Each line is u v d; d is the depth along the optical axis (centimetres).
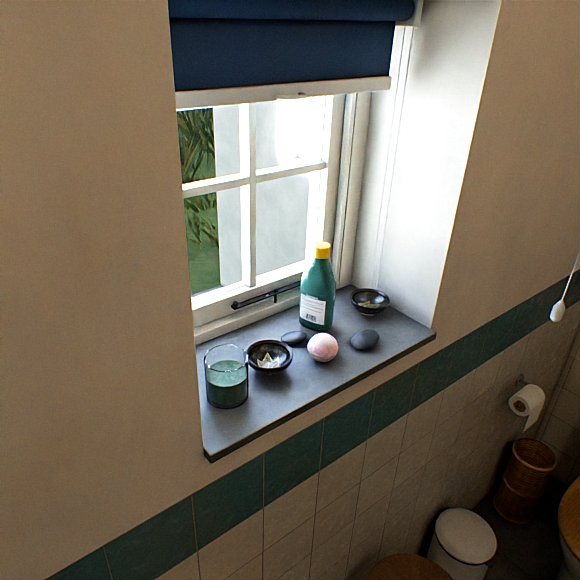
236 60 75.0
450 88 90.6
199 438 77.7
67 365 57.6
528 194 114.2
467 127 90.1
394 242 112.8
